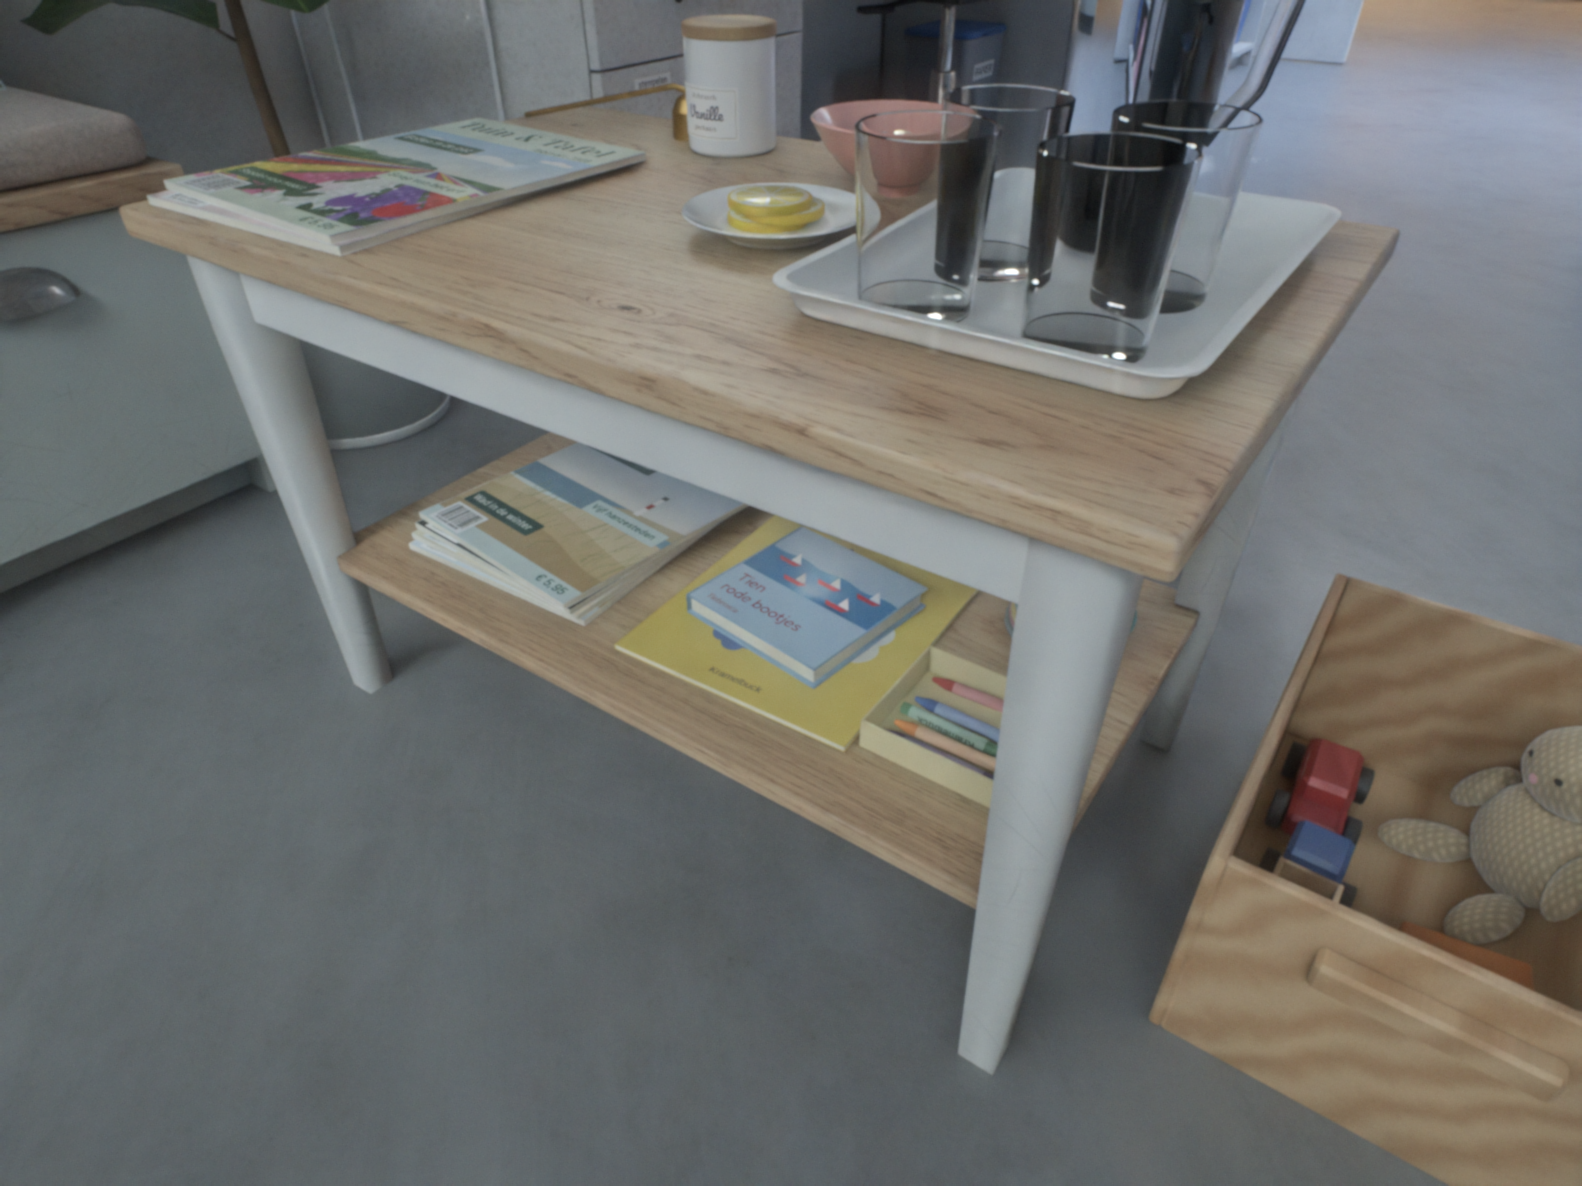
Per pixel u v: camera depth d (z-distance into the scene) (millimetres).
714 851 825
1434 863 805
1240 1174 623
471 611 825
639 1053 686
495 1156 633
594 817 854
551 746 923
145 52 1366
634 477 956
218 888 798
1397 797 861
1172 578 375
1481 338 1693
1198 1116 652
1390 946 555
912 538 485
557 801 869
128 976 736
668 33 1286
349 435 1387
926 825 641
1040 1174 623
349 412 1360
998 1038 646
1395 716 858
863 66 2753
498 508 911
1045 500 390
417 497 1285
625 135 898
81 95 1324
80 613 1089
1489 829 753
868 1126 646
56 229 994
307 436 825
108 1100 663
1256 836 826
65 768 904
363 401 1356
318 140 1595
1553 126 2968
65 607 1098
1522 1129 566
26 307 973
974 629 804
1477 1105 575
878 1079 671
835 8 2565
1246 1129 645
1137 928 765
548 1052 687
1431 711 838
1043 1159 630
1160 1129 645
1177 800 868
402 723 948
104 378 1074
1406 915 765
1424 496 1279
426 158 779
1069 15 2474
